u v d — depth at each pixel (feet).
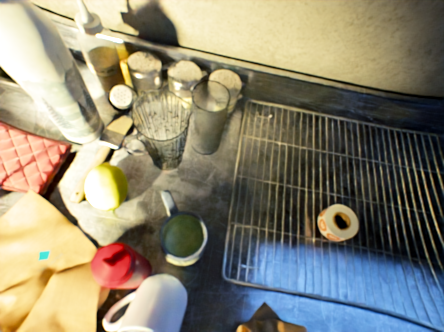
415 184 2.050
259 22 1.754
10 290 1.418
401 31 1.690
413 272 1.695
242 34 1.853
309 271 1.685
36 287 1.422
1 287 1.469
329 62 1.938
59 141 1.788
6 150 1.687
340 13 1.627
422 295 1.716
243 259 1.666
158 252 1.624
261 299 1.584
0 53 1.179
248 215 1.789
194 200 1.787
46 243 1.554
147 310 1.203
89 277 1.264
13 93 1.962
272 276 1.577
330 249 1.687
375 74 1.969
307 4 1.607
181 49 1.948
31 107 1.934
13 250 1.526
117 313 1.468
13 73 1.281
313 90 2.023
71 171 1.771
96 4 1.858
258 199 1.846
